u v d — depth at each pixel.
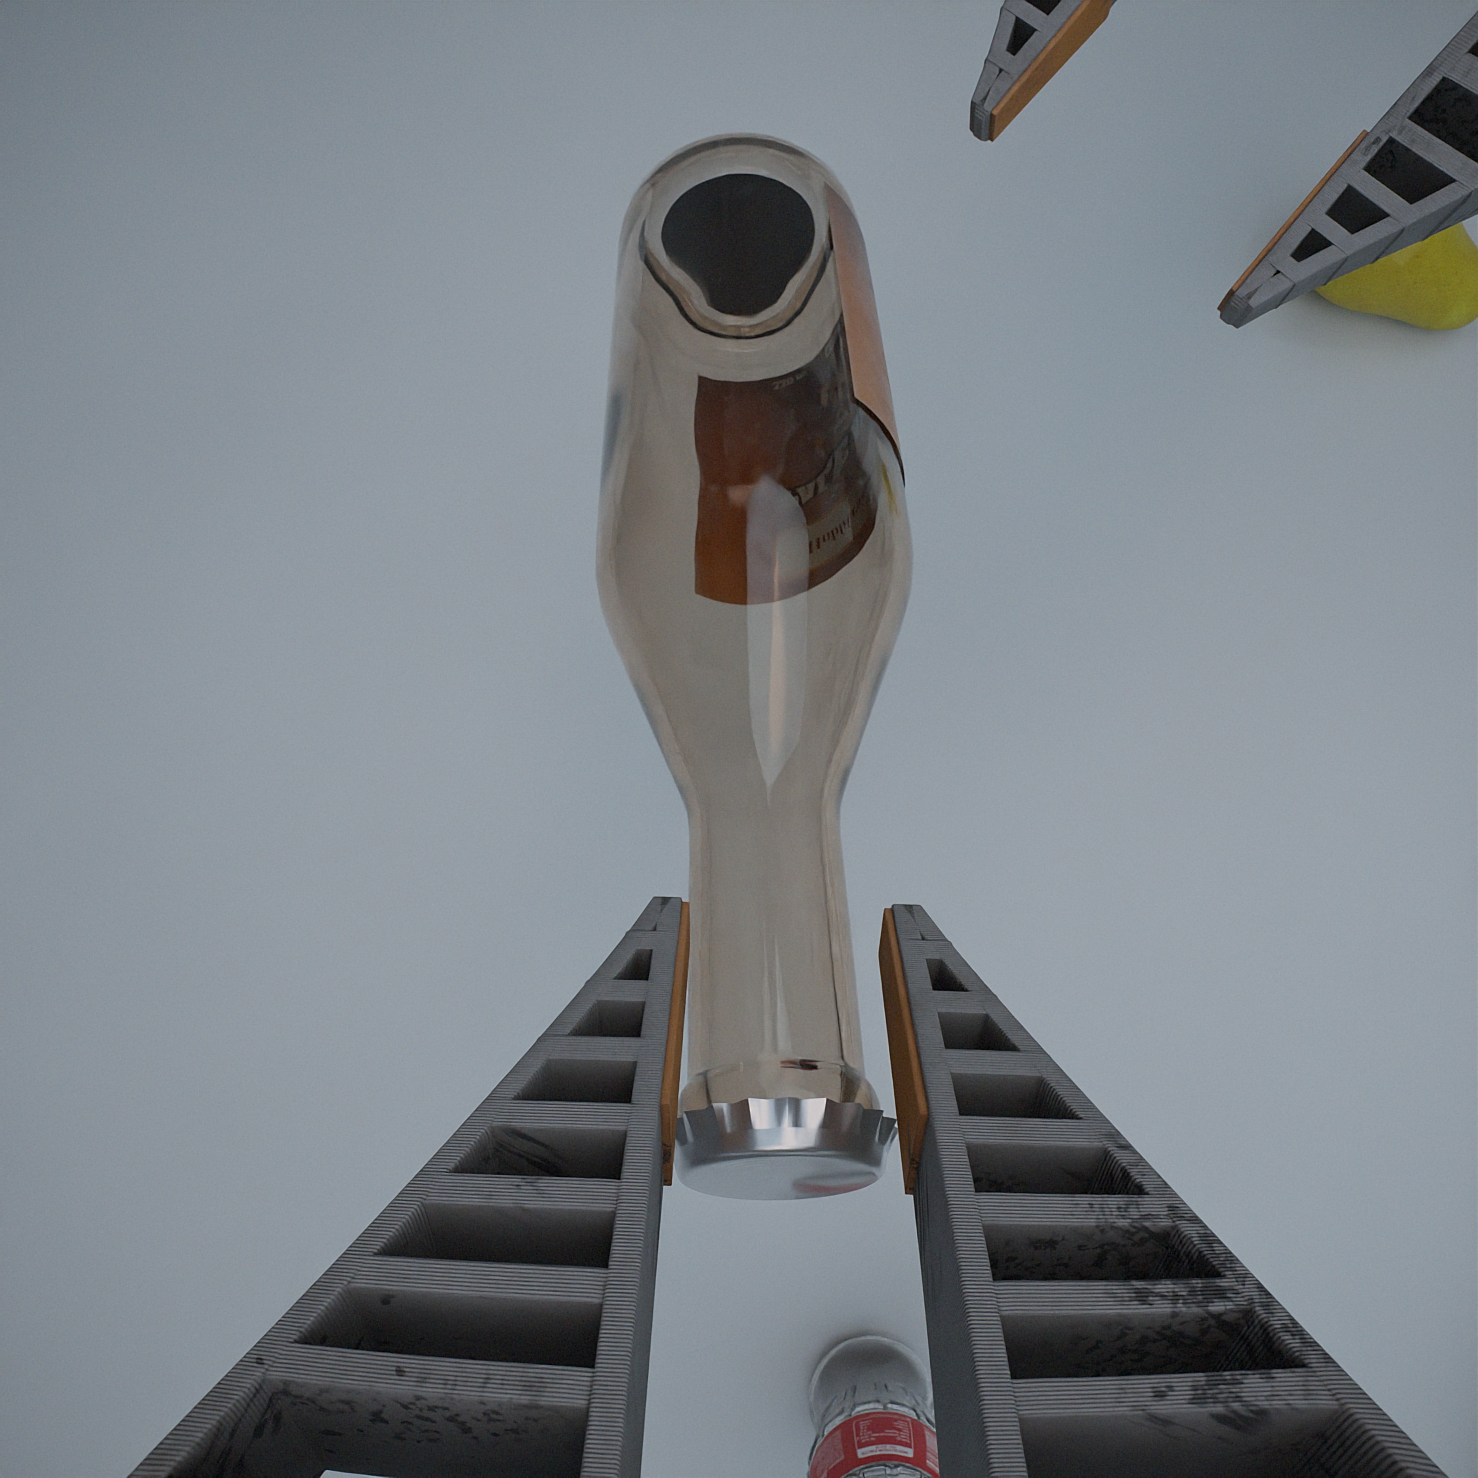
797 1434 0.423
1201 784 0.453
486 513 0.503
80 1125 0.471
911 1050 0.119
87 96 0.570
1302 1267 0.416
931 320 0.499
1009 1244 0.101
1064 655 0.467
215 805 0.490
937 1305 0.103
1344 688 0.454
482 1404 0.084
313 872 0.481
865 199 0.513
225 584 0.509
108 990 0.480
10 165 0.567
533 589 0.494
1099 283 0.495
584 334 0.514
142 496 0.521
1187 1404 0.083
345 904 0.477
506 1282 0.093
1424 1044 0.426
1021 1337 0.093
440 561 0.501
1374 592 0.459
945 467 0.486
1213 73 0.509
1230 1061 0.433
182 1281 0.455
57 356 0.541
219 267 0.540
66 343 0.542
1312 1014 0.433
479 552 0.500
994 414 0.488
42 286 0.551
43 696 0.508
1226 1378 0.084
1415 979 0.431
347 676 0.495
